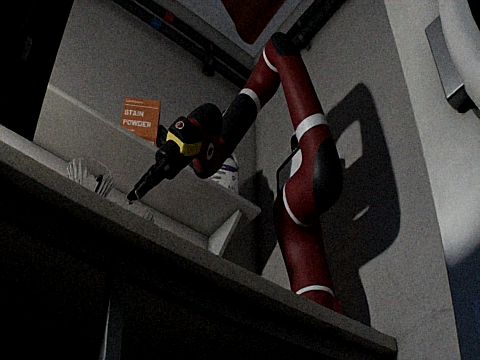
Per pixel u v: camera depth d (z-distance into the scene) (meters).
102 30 2.120
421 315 1.410
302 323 1.265
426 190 1.535
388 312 1.526
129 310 1.212
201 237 2.056
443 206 0.595
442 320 1.338
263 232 2.266
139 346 1.373
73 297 1.172
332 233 1.871
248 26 0.402
